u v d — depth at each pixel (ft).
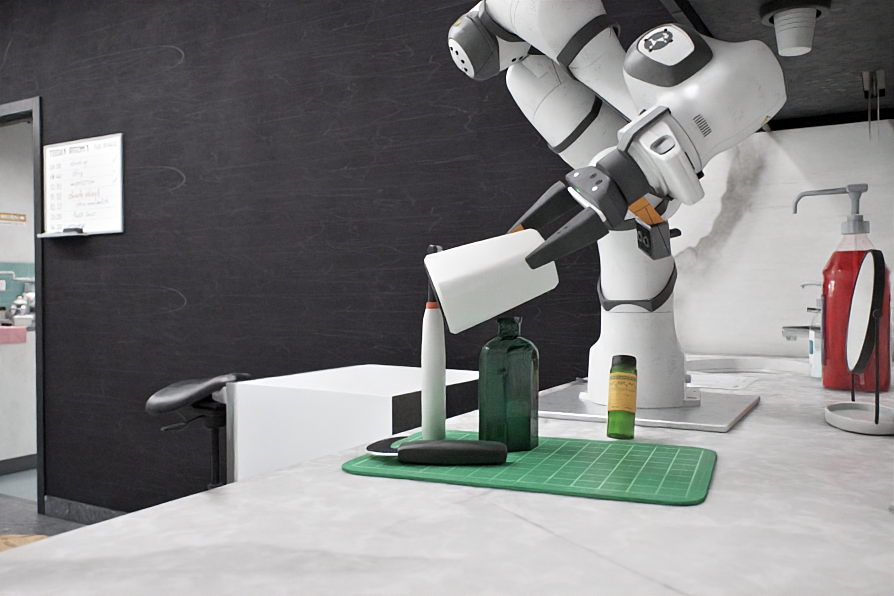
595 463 2.585
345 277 9.565
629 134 2.631
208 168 10.760
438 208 8.872
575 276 7.640
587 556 1.724
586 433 3.192
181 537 1.874
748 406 3.724
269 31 10.155
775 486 2.322
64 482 12.520
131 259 11.614
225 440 10.654
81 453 12.285
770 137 6.689
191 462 11.004
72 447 12.402
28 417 15.963
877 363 3.074
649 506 2.117
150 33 11.338
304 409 6.782
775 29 3.972
